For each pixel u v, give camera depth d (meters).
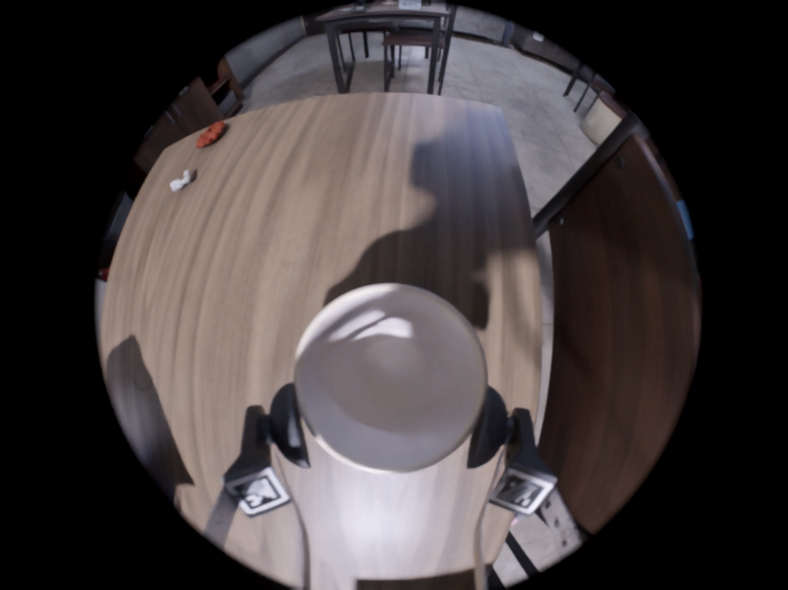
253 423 0.072
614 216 0.137
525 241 0.199
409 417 0.140
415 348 0.171
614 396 0.120
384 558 0.134
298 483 0.153
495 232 0.201
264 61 1.470
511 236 0.200
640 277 0.110
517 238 0.200
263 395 0.170
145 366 0.170
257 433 0.069
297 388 0.090
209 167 0.230
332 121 0.238
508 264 0.194
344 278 0.191
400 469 0.083
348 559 0.132
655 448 0.062
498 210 0.206
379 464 0.086
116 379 0.161
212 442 0.157
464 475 0.156
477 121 0.238
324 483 0.154
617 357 0.127
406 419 0.138
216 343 0.179
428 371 0.166
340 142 0.227
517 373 0.174
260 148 0.231
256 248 0.198
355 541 0.139
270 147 0.230
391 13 0.529
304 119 0.241
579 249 0.193
